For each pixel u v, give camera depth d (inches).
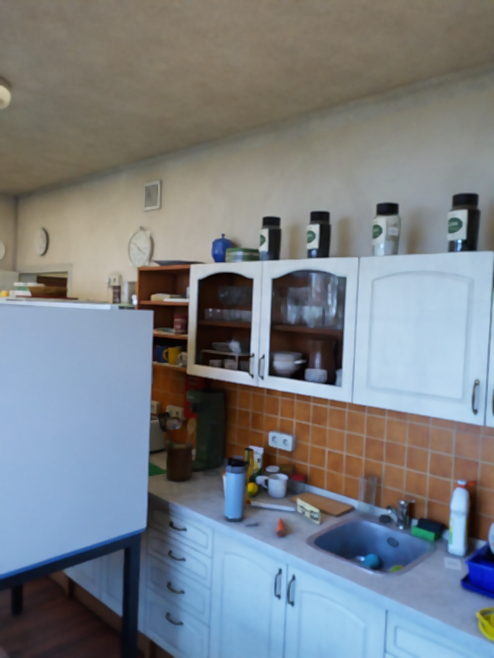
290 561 74.41
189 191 125.72
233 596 83.35
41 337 70.12
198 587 89.09
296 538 79.89
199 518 87.73
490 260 66.75
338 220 96.78
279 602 76.83
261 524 84.59
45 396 70.98
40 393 70.46
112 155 134.85
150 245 134.95
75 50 79.57
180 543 92.38
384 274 76.95
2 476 67.43
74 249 163.34
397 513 81.16
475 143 79.88
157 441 123.41
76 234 162.49
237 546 82.73
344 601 69.19
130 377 80.62
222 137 116.89
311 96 92.91
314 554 74.85
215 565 86.20
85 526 76.47
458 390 69.54
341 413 96.09
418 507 85.91
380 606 64.70
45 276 253.85
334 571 70.16
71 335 73.21
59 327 71.87
